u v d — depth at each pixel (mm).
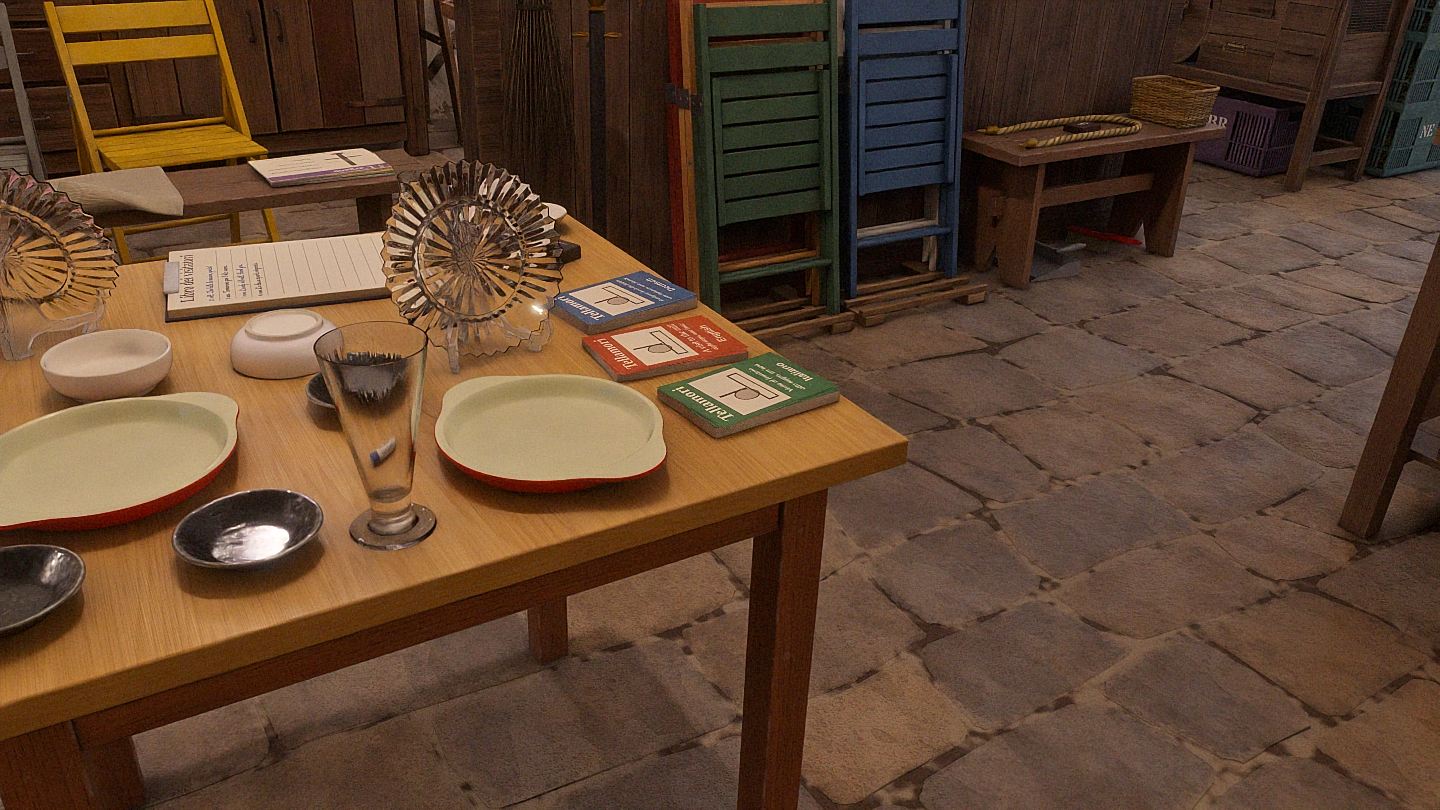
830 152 3003
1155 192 3854
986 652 1917
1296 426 2743
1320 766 1706
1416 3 4731
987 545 2214
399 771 1621
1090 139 3466
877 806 1601
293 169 2734
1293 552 2235
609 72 2804
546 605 1788
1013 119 3633
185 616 752
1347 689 1867
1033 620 2002
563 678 1813
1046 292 3515
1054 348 3119
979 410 2749
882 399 2782
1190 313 3405
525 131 2686
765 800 1221
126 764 1505
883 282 3392
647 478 939
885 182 3241
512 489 896
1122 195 3976
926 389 2846
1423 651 1968
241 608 762
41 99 3871
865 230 3376
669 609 1989
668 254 3129
